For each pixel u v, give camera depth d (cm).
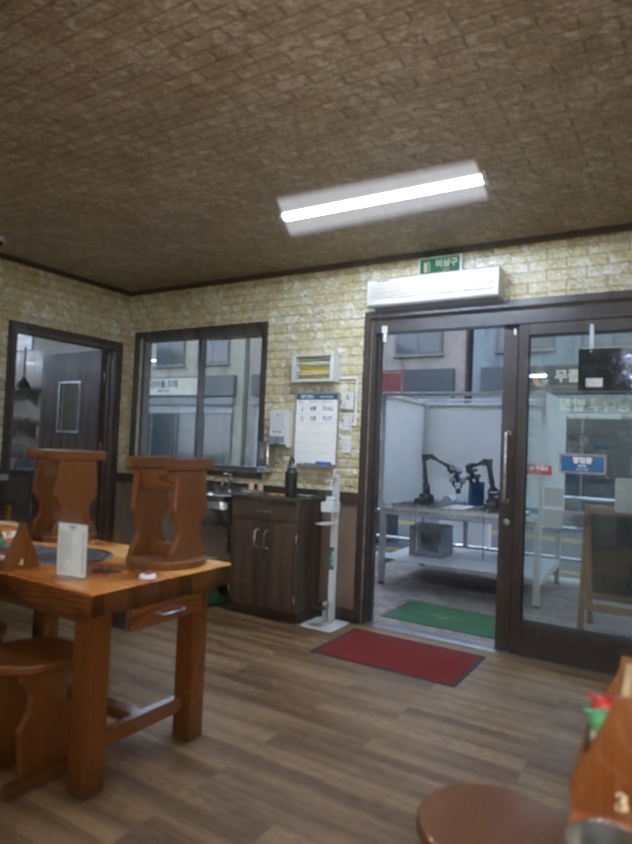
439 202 332.2
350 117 250.1
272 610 431.3
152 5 190.2
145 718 232.7
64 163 303.6
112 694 293.1
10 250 452.6
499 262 389.7
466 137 262.2
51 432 594.1
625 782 86.9
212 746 247.3
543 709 296.6
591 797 88.9
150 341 557.0
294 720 273.6
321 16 191.9
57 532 292.6
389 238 392.5
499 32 195.8
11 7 193.7
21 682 208.5
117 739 221.4
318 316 459.0
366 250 418.3
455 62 211.9
